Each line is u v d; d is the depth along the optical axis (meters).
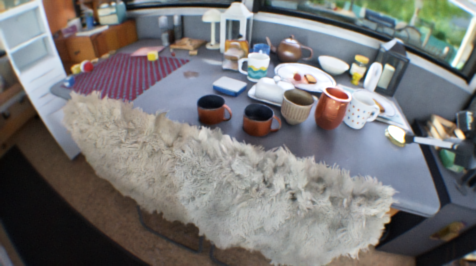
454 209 0.503
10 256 0.617
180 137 0.383
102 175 0.614
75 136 0.484
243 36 0.872
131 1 1.104
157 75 0.744
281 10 0.846
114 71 0.787
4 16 0.461
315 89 0.695
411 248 0.788
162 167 0.382
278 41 0.963
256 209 0.315
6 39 0.624
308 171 0.346
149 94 0.634
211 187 0.371
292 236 0.359
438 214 0.557
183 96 0.628
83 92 0.646
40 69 0.793
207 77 0.738
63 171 1.186
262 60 0.660
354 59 0.865
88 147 0.481
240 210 0.347
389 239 0.823
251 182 0.331
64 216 0.929
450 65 0.656
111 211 1.027
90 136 0.430
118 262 0.810
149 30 1.173
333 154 0.469
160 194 0.513
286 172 0.325
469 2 0.396
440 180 0.590
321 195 0.302
